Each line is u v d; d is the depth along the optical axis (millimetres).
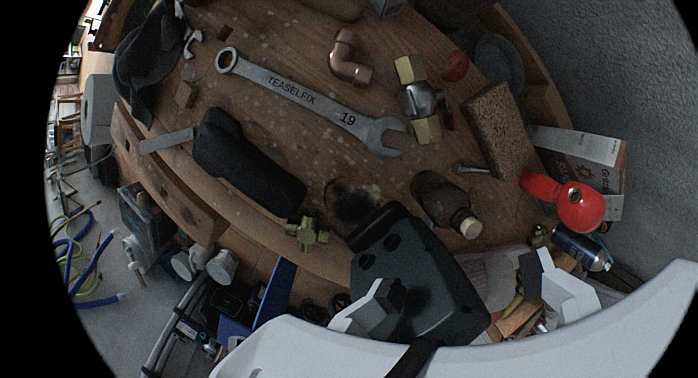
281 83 158
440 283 104
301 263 222
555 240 294
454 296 91
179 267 778
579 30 115
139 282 435
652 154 89
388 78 181
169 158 153
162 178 156
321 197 203
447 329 79
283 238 209
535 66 211
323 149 190
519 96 254
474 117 184
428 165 213
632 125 117
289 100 171
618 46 72
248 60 144
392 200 217
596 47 108
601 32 84
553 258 346
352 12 138
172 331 375
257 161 164
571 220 137
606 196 135
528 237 281
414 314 96
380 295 89
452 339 76
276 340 62
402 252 152
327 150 191
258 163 163
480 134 194
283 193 168
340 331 70
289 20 147
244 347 53
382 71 179
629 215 204
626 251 260
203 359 487
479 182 231
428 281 111
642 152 114
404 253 149
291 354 52
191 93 133
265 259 1147
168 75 124
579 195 126
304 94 165
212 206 182
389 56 175
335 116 176
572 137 180
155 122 135
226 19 127
